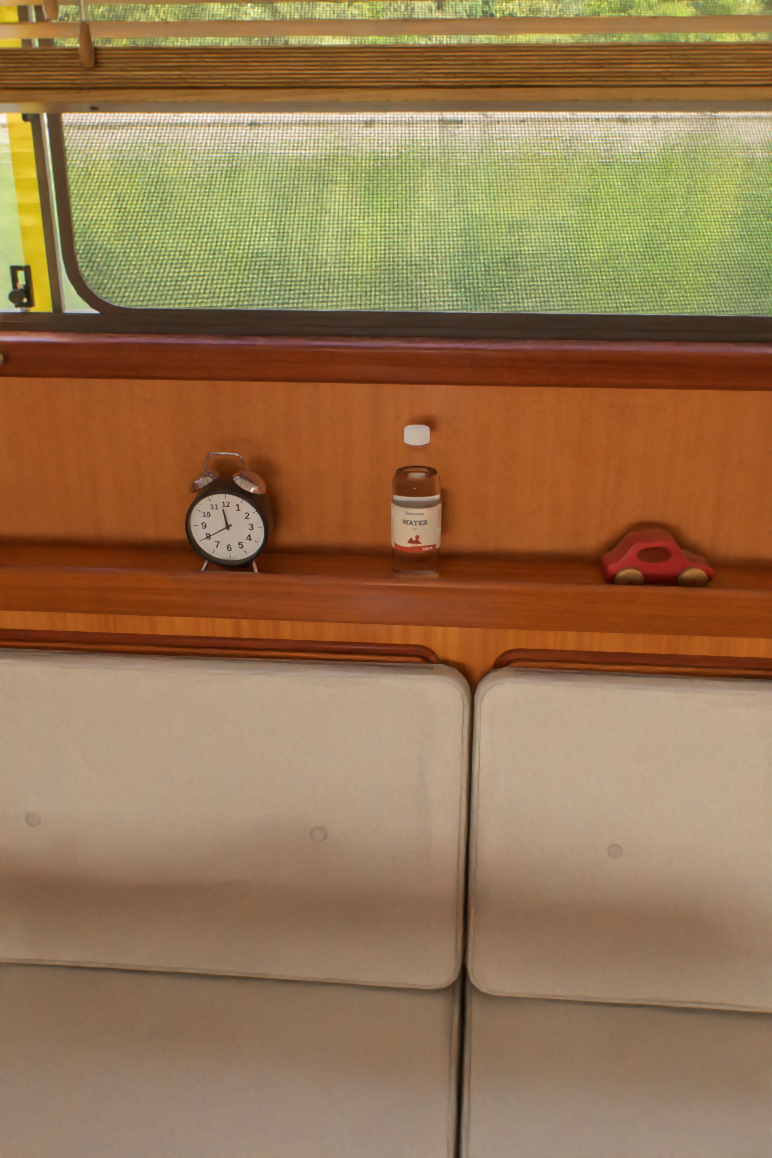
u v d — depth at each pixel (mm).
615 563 1292
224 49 1144
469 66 1126
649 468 1334
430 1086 1248
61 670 1295
